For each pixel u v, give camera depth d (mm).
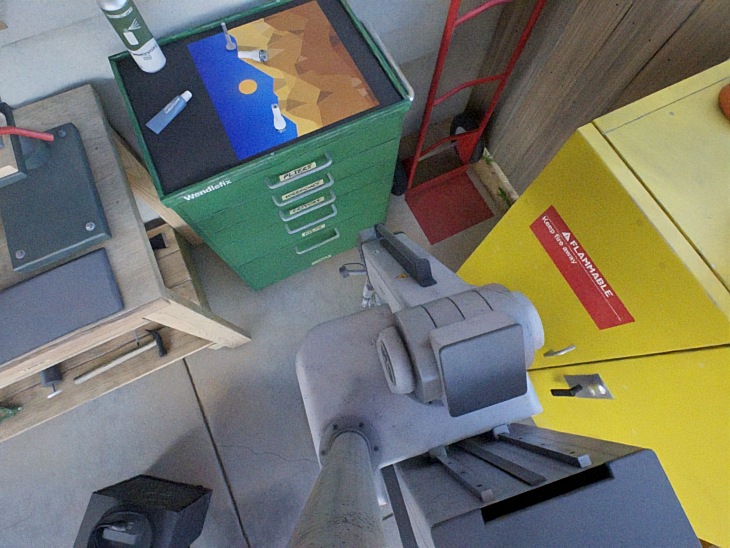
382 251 689
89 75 993
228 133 873
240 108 895
